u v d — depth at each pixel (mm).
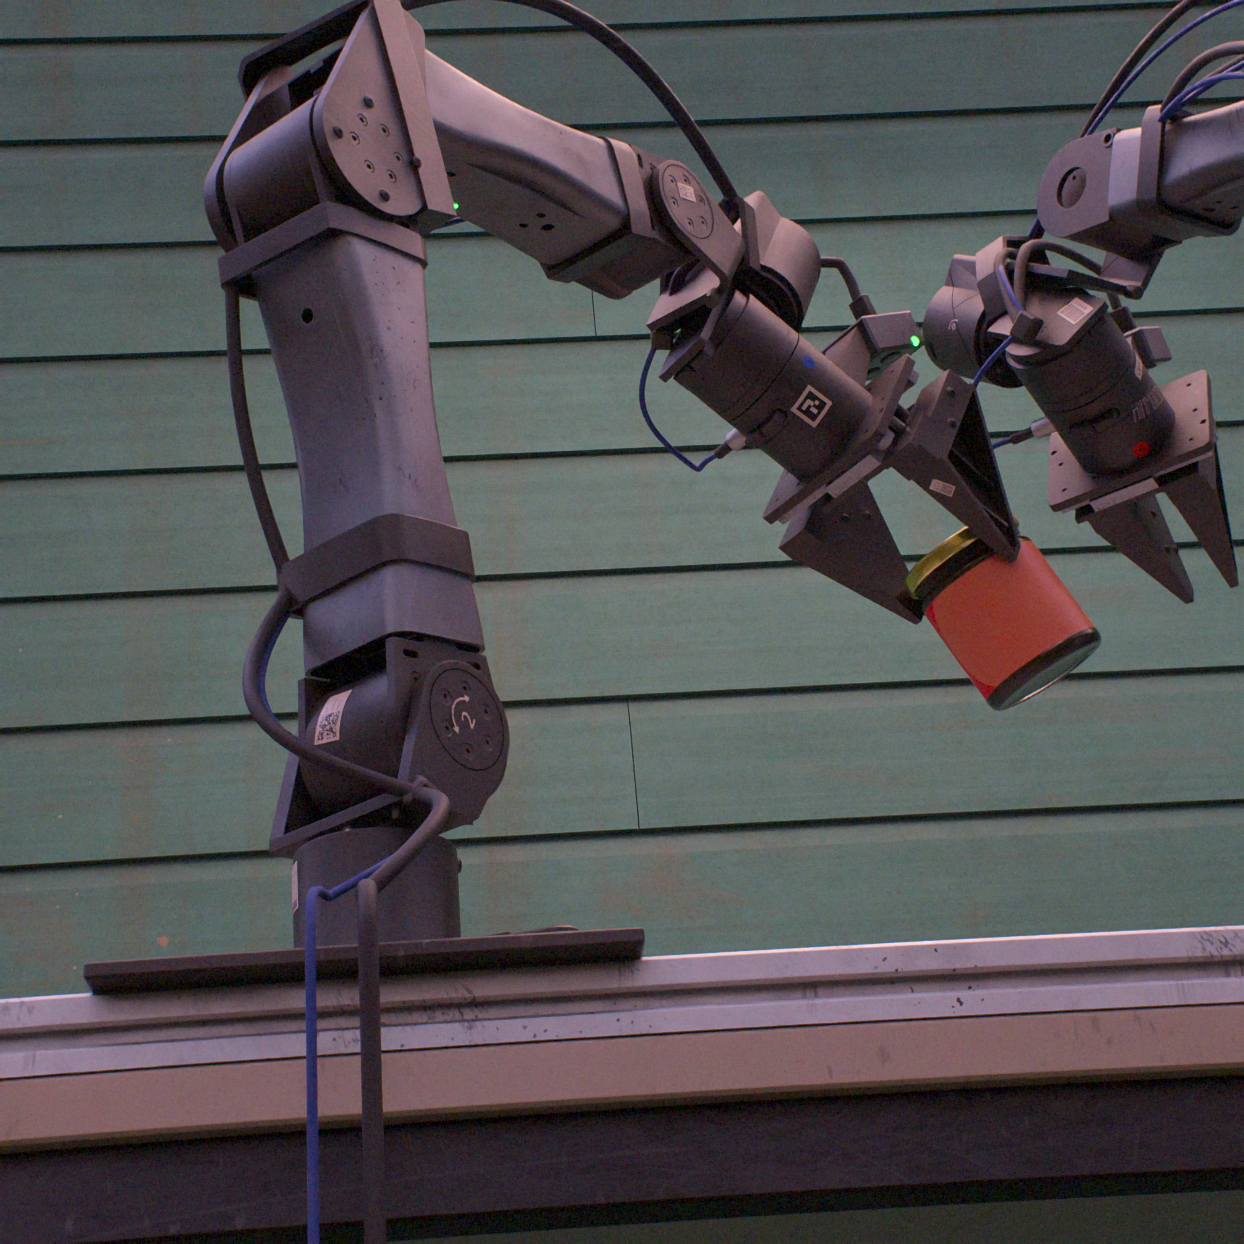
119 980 775
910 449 1207
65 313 2073
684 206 1199
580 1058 767
